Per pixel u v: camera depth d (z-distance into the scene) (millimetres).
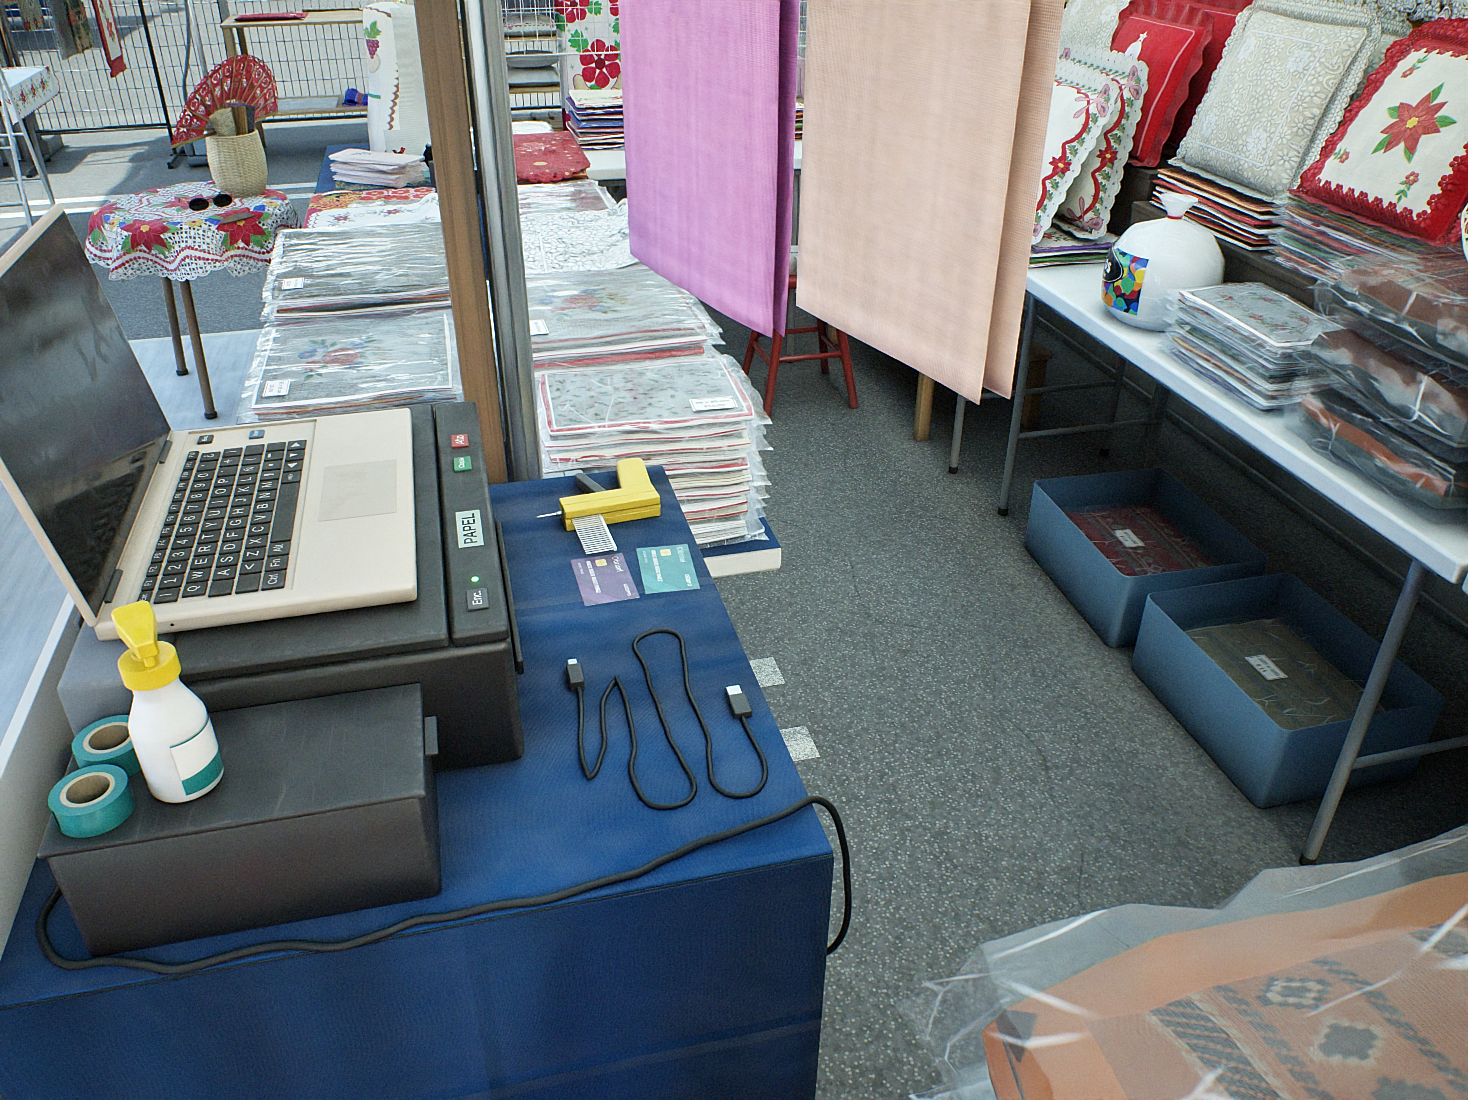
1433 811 2181
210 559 868
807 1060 939
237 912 742
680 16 683
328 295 2059
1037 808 2192
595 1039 859
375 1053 804
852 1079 1700
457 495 993
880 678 2541
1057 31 458
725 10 636
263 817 707
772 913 831
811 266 631
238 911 742
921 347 566
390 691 815
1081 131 2572
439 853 804
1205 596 2524
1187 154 2521
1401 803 2201
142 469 960
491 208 1170
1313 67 2202
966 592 2841
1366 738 2154
